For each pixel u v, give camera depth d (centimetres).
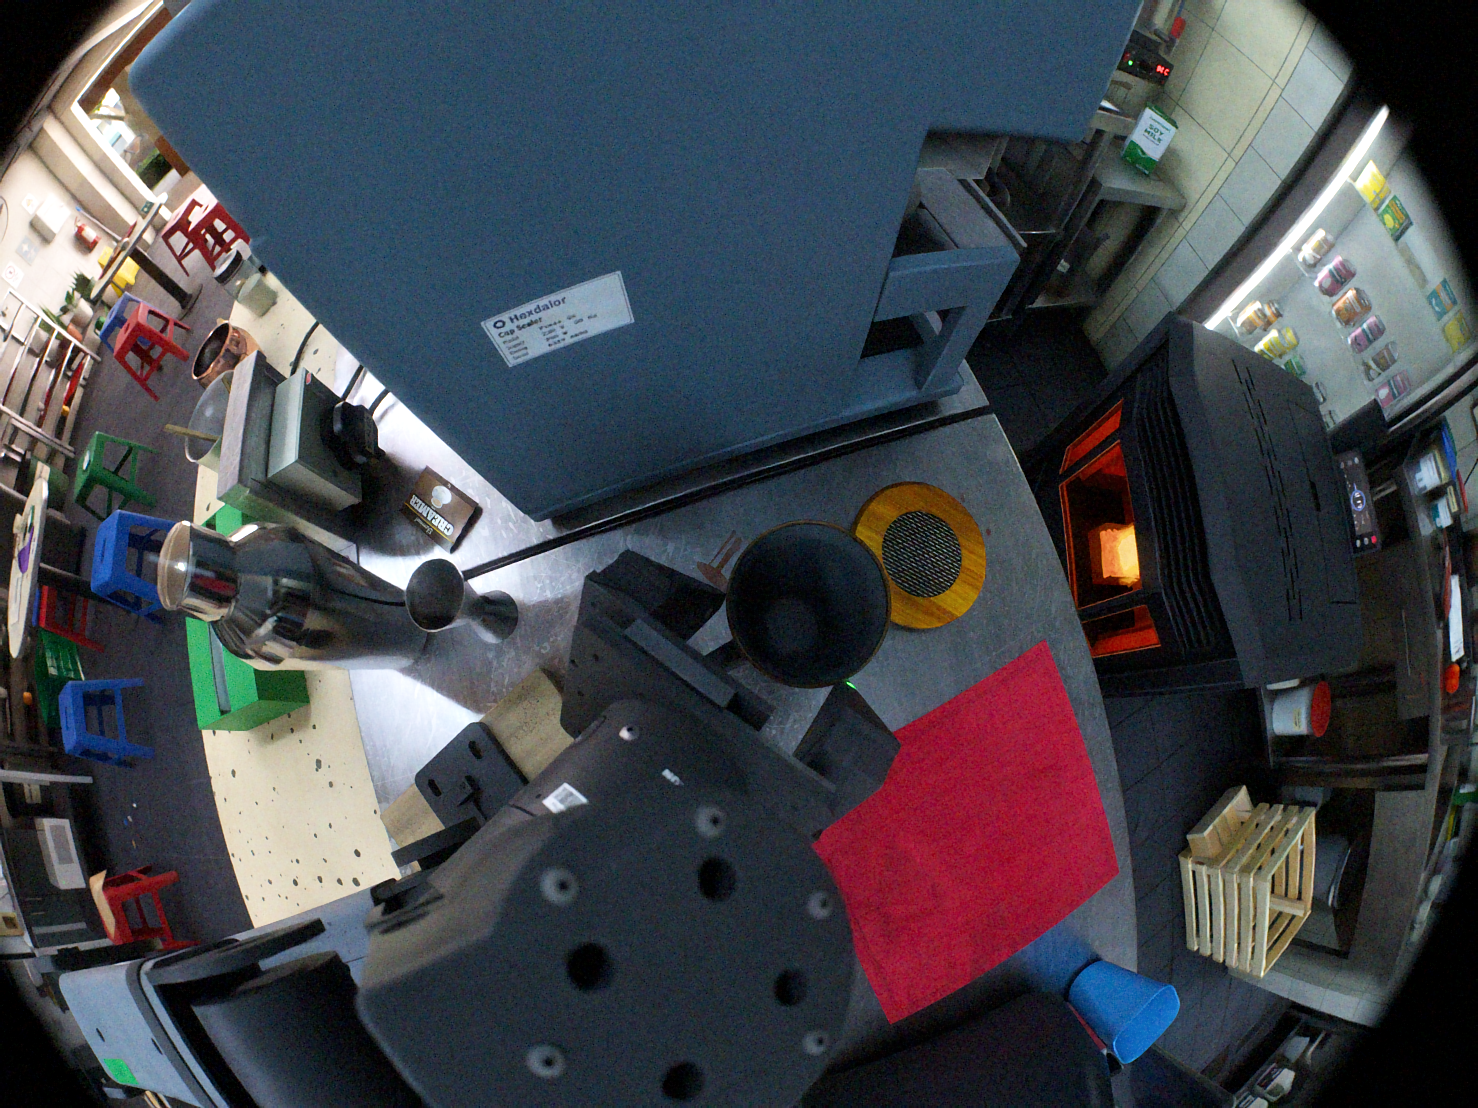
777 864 7.3
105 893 63.7
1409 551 31.5
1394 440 32.4
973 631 34.9
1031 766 32.1
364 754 37.0
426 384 19.5
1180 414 51.3
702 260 18.4
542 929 5.1
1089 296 118.9
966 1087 18.9
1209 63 33.5
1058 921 28.6
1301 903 51.1
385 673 36.5
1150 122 57.3
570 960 5.9
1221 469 46.2
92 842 107.7
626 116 11.4
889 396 35.9
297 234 10.1
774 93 11.6
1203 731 105.3
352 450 33.6
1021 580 35.5
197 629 33.3
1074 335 137.9
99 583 91.1
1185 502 57.3
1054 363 135.4
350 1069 5.9
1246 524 44.3
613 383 24.6
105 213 159.2
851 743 16.9
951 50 9.9
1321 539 42.3
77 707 84.9
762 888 6.9
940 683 34.2
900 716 33.9
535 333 19.3
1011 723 33.0
